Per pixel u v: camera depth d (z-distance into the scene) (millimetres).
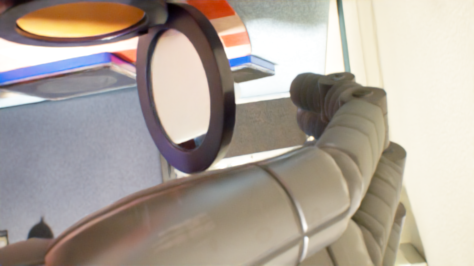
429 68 338
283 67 338
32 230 301
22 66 208
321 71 409
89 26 146
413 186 462
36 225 302
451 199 323
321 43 286
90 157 305
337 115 127
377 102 131
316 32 248
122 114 307
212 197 89
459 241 315
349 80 152
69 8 128
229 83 139
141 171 305
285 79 404
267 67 299
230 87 140
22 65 206
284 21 211
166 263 81
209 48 138
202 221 85
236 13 185
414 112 410
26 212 302
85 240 80
